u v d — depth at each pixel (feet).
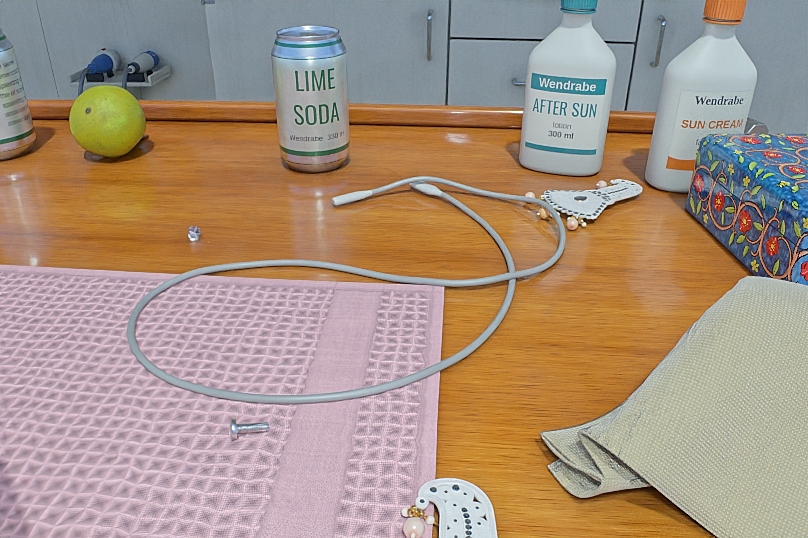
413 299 1.319
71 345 1.181
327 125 1.860
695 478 0.825
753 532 0.803
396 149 2.127
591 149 1.868
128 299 1.319
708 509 0.824
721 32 1.636
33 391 1.068
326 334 1.214
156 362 1.139
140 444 0.966
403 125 2.351
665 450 0.814
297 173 1.945
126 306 1.296
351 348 1.176
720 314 0.897
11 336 1.205
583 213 1.639
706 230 1.612
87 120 1.930
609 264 1.461
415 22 5.178
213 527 0.837
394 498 0.880
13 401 1.046
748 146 1.523
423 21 5.169
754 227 1.400
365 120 2.337
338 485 0.900
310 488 0.895
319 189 1.838
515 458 0.955
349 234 1.593
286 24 5.274
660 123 1.762
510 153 2.095
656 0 4.927
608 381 1.107
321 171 1.942
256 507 0.866
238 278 1.392
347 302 1.309
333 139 1.891
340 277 1.413
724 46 1.642
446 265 1.458
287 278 1.410
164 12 7.083
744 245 1.441
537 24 5.101
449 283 1.352
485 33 5.172
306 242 1.556
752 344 0.859
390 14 5.164
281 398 1.038
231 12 5.262
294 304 1.303
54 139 2.246
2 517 0.843
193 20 7.102
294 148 1.892
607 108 1.822
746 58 1.658
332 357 1.153
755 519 0.810
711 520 0.820
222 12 5.268
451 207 1.730
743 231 1.443
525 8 5.049
